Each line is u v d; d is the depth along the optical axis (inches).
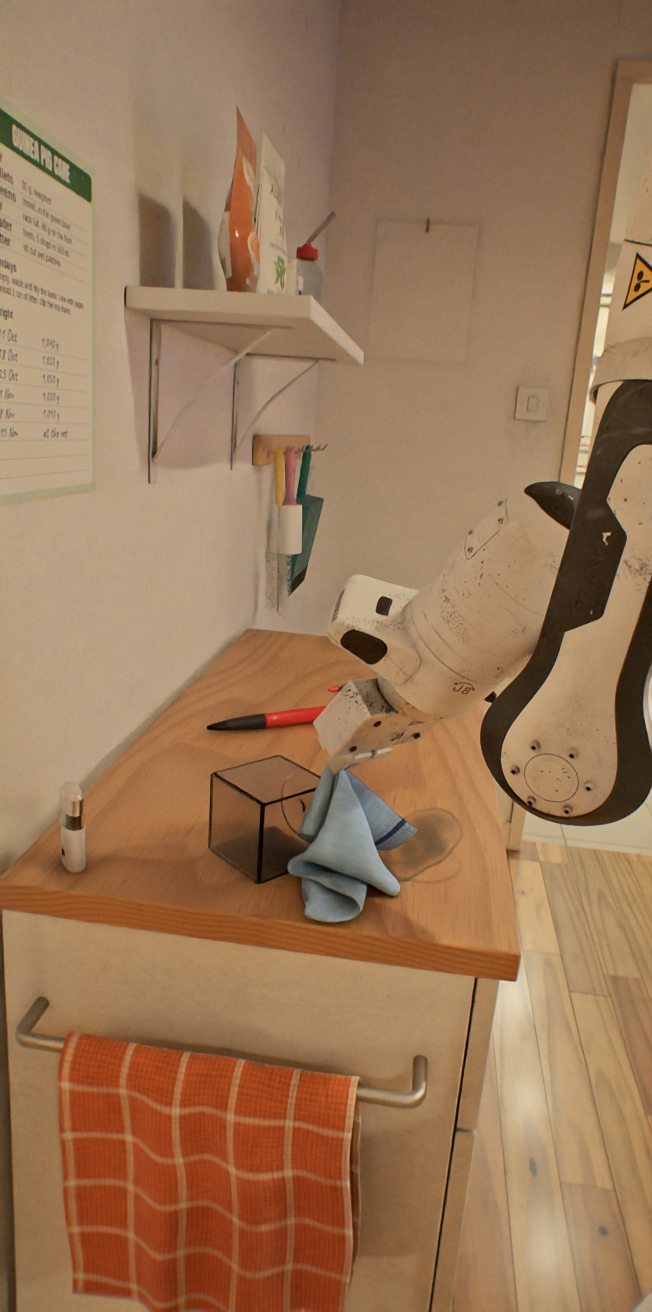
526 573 19.79
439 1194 28.00
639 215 15.96
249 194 33.98
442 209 82.38
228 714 43.48
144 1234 26.84
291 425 75.41
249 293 33.34
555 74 78.21
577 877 93.16
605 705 17.03
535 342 84.39
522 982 74.27
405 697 23.04
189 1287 27.40
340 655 56.32
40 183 26.35
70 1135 26.21
